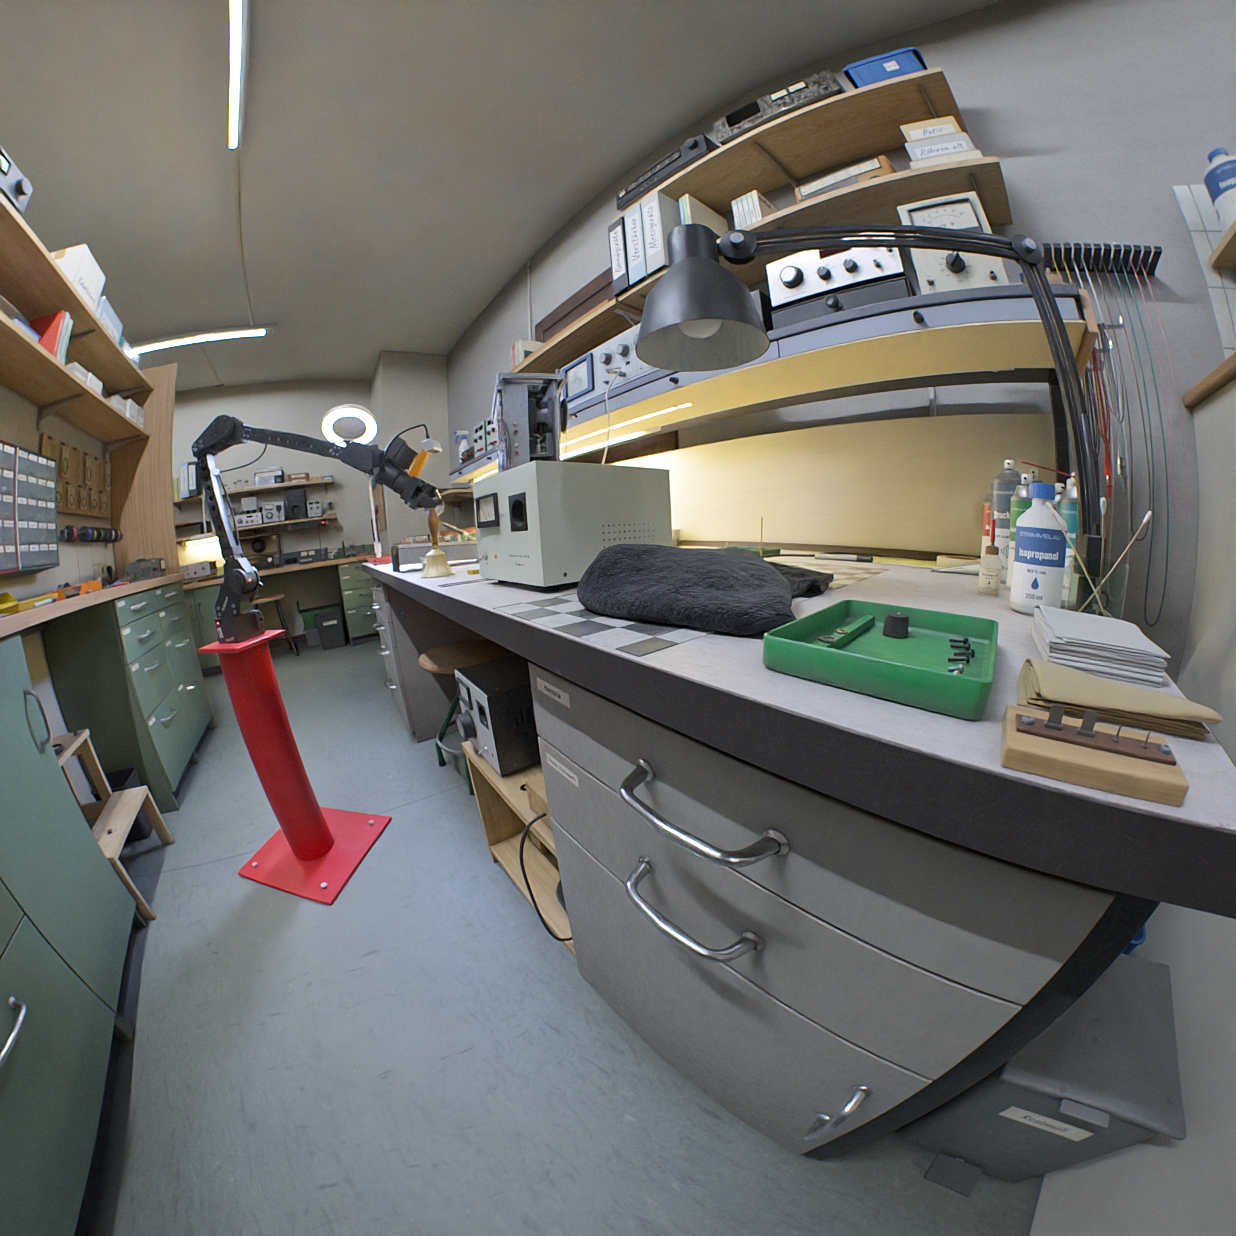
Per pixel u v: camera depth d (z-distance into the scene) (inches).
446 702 68.11
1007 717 5.04
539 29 16.49
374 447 32.85
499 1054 18.92
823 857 8.19
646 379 34.37
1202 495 10.27
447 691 68.00
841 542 39.69
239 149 19.00
